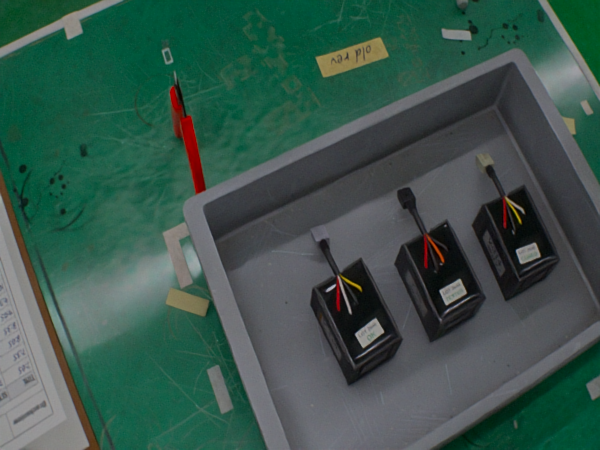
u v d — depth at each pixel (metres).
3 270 0.604
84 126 0.667
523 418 0.571
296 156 0.573
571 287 0.608
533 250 0.581
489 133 0.667
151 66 0.695
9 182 0.642
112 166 0.651
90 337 0.588
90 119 0.670
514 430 0.567
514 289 0.578
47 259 0.614
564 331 0.592
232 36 0.711
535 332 0.592
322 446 0.552
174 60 0.698
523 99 0.625
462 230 0.627
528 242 0.584
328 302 0.560
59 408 0.560
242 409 0.570
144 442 0.557
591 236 0.583
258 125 0.671
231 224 0.607
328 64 0.699
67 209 0.633
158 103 0.678
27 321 0.587
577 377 0.585
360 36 0.715
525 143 0.646
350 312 0.556
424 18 0.728
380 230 0.625
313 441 0.554
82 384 0.573
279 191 0.602
